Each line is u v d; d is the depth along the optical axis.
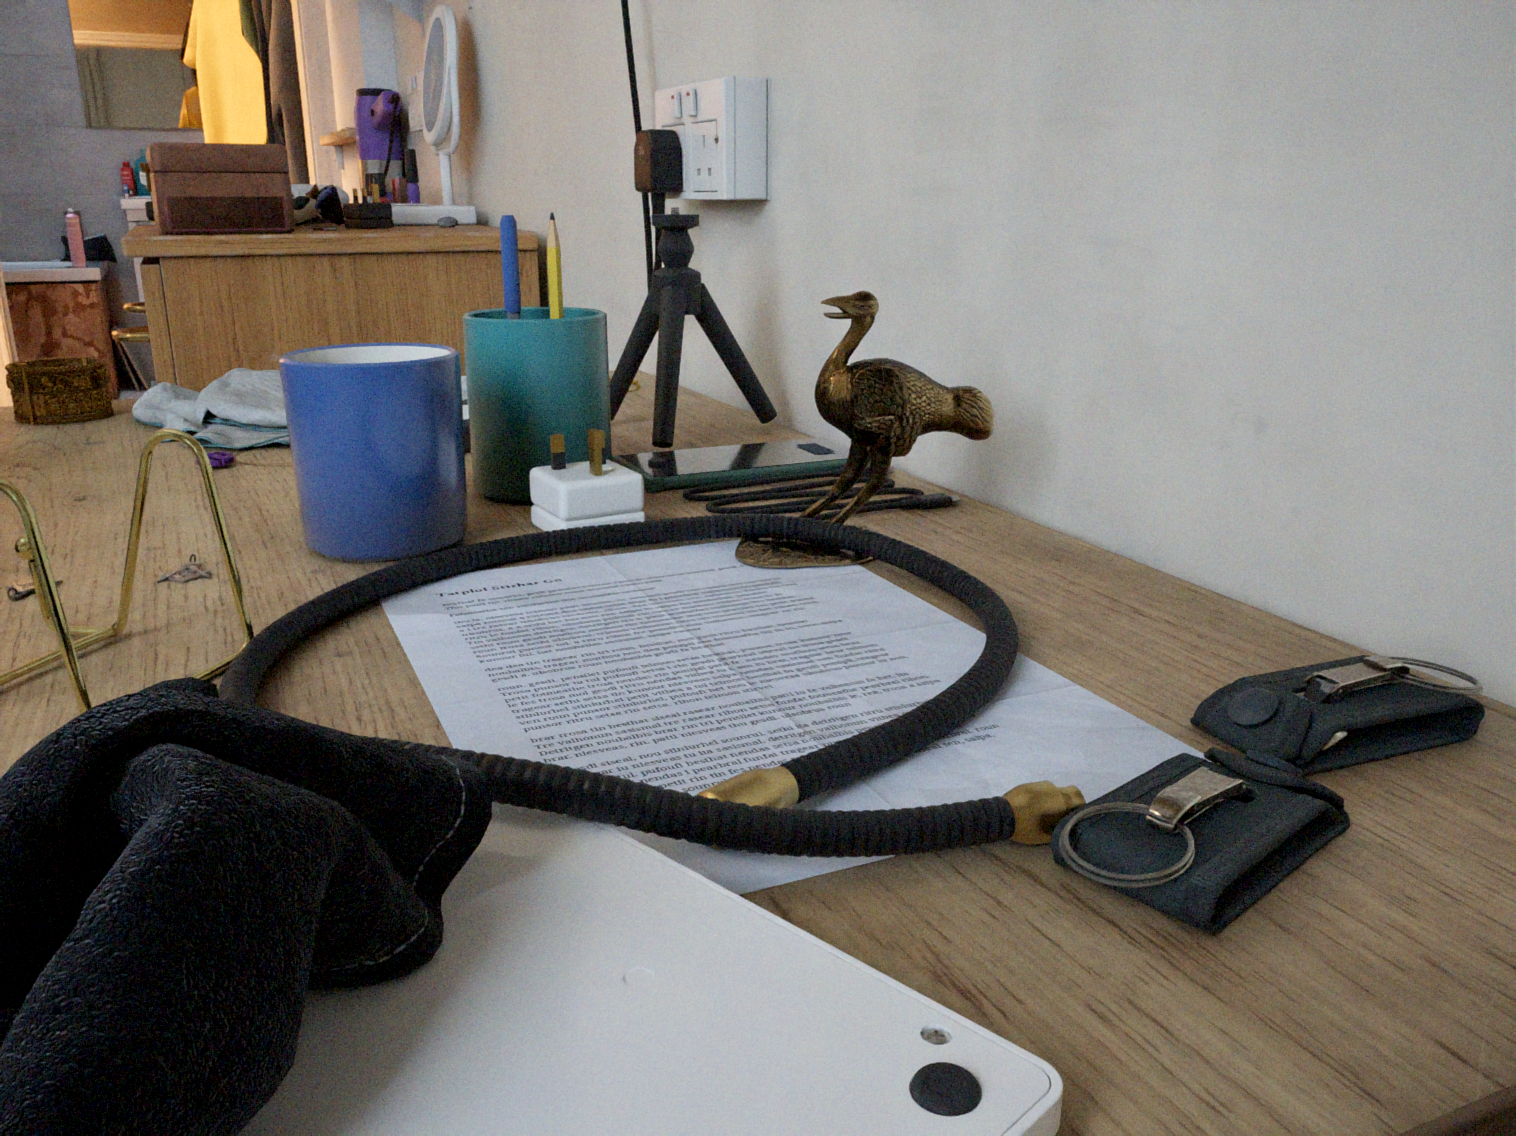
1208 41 0.525
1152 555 0.596
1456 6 0.423
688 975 0.245
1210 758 0.356
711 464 0.741
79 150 5.740
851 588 0.537
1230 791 0.316
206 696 0.223
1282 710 0.376
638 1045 0.225
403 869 0.258
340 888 0.223
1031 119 0.638
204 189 1.336
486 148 1.737
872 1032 0.228
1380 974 0.273
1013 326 0.674
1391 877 0.312
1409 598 0.469
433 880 0.263
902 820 0.311
